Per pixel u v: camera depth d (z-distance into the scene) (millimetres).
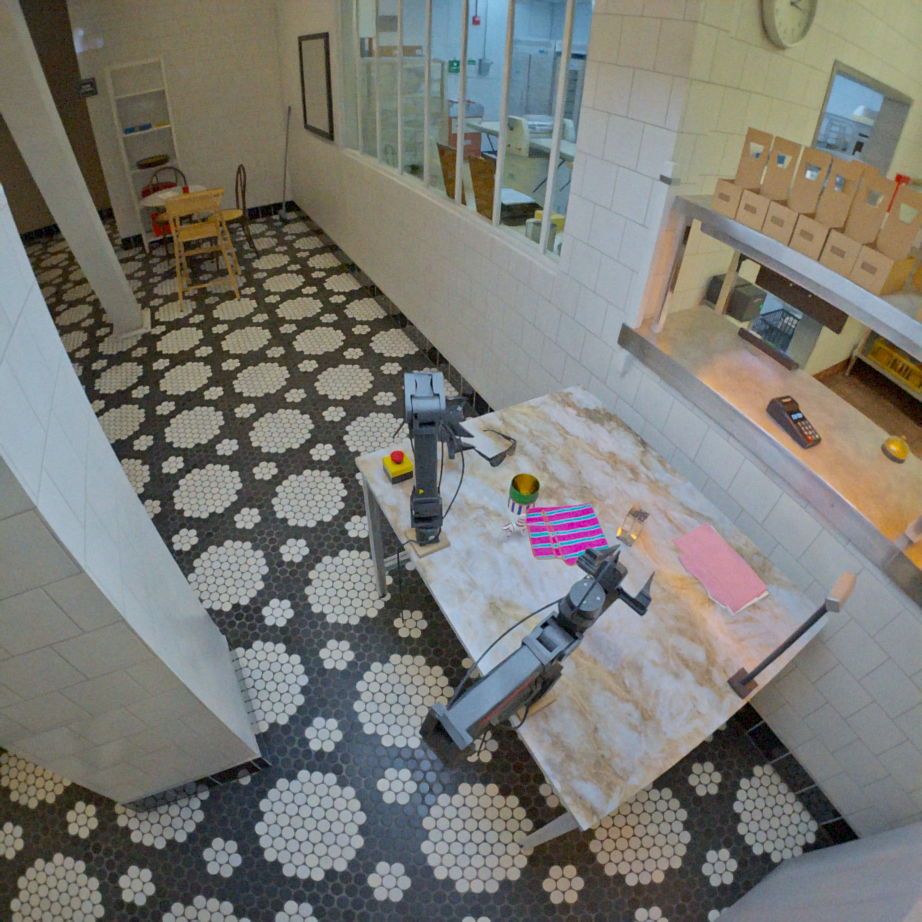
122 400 2984
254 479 2529
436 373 1146
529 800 1496
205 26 3907
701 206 1248
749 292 1762
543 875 1312
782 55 1291
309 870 1303
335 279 4238
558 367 2119
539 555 1312
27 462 594
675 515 1419
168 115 4312
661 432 1687
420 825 1432
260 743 1527
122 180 4486
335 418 2892
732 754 1570
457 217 2451
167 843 1305
